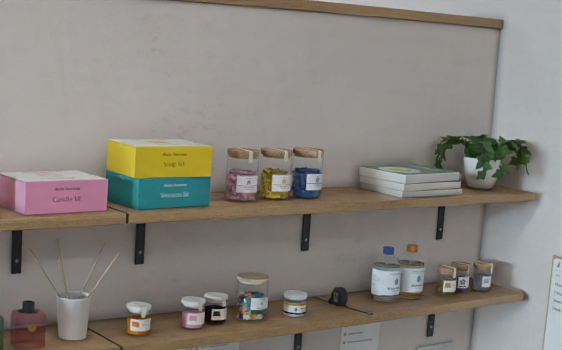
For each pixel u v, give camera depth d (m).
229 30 2.767
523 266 3.319
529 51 3.275
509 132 3.350
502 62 3.363
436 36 3.203
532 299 3.293
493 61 3.365
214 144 2.791
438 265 3.350
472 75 3.318
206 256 2.828
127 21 2.589
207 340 2.593
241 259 2.897
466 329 3.474
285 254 2.983
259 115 2.862
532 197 3.230
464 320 3.461
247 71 2.819
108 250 2.651
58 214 2.340
